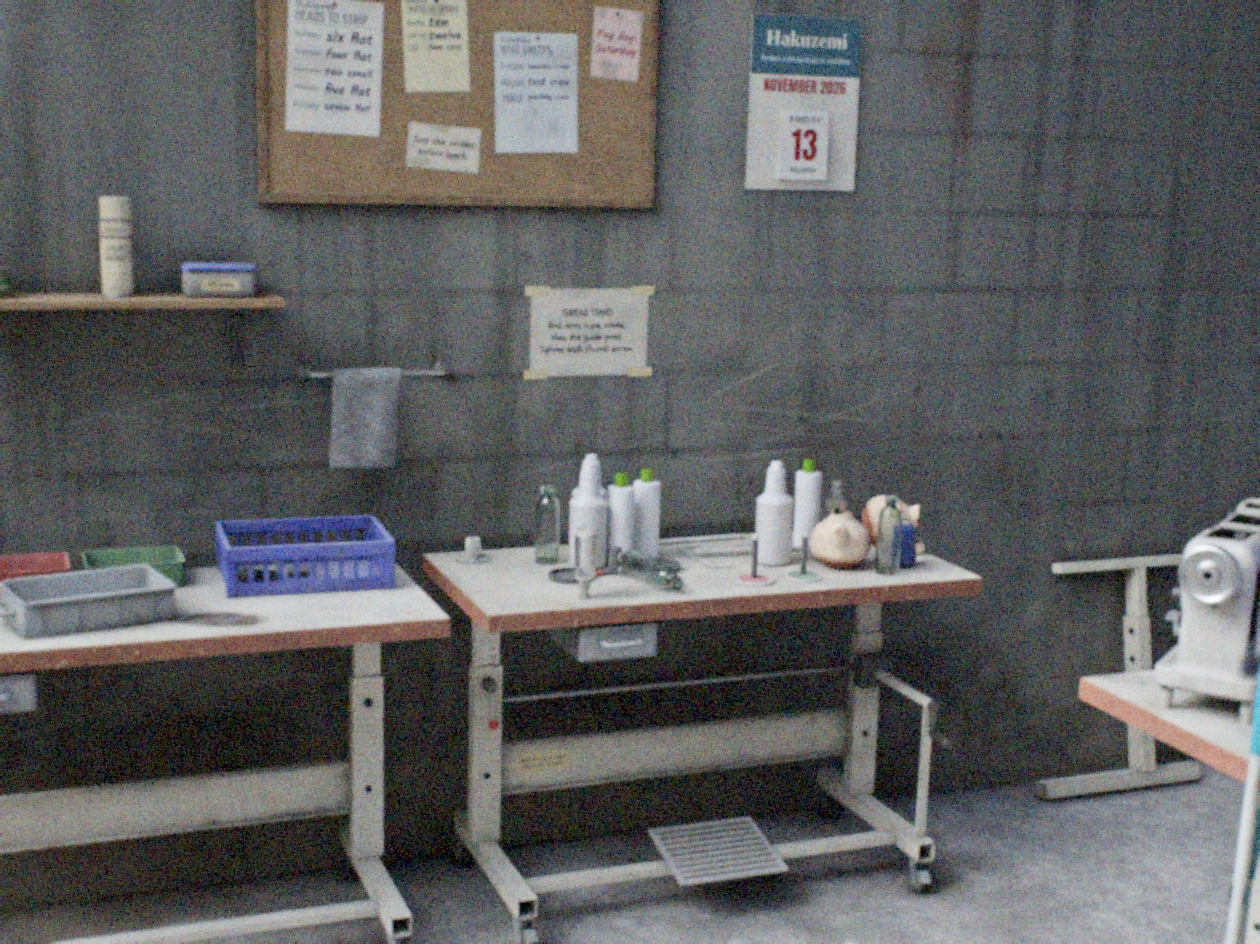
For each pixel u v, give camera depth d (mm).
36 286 3609
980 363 4500
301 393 3858
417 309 3919
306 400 3865
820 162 4201
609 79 3966
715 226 4149
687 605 3666
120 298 3554
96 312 3663
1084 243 4546
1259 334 4818
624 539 3916
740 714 4437
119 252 3549
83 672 3800
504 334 4006
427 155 3844
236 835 4002
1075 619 4774
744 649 4405
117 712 3844
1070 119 4457
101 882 3905
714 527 4305
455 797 4187
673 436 4216
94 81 3574
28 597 3405
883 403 4416
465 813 4124
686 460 4241
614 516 3908
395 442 3883
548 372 4063
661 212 4091
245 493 3855
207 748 3936
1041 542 4681
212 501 3832
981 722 4724
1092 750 4885
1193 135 4608
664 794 4400
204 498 3824
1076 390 4627
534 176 3945
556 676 4225
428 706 4116
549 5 3881
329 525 3867
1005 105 4379
